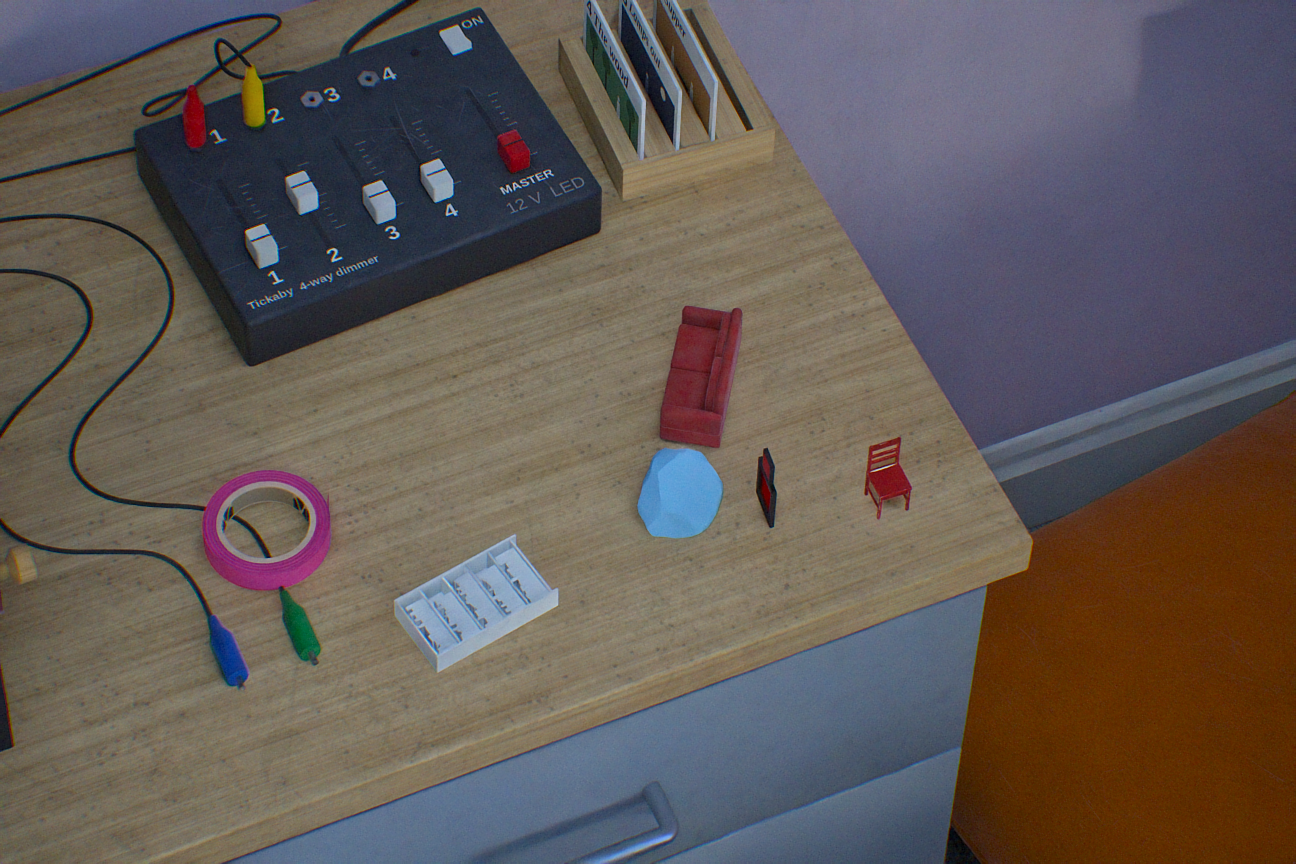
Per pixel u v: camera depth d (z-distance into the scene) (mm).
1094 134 2507
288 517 1841
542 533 1839
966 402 2670
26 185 1976
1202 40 2485
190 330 1916
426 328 1922
